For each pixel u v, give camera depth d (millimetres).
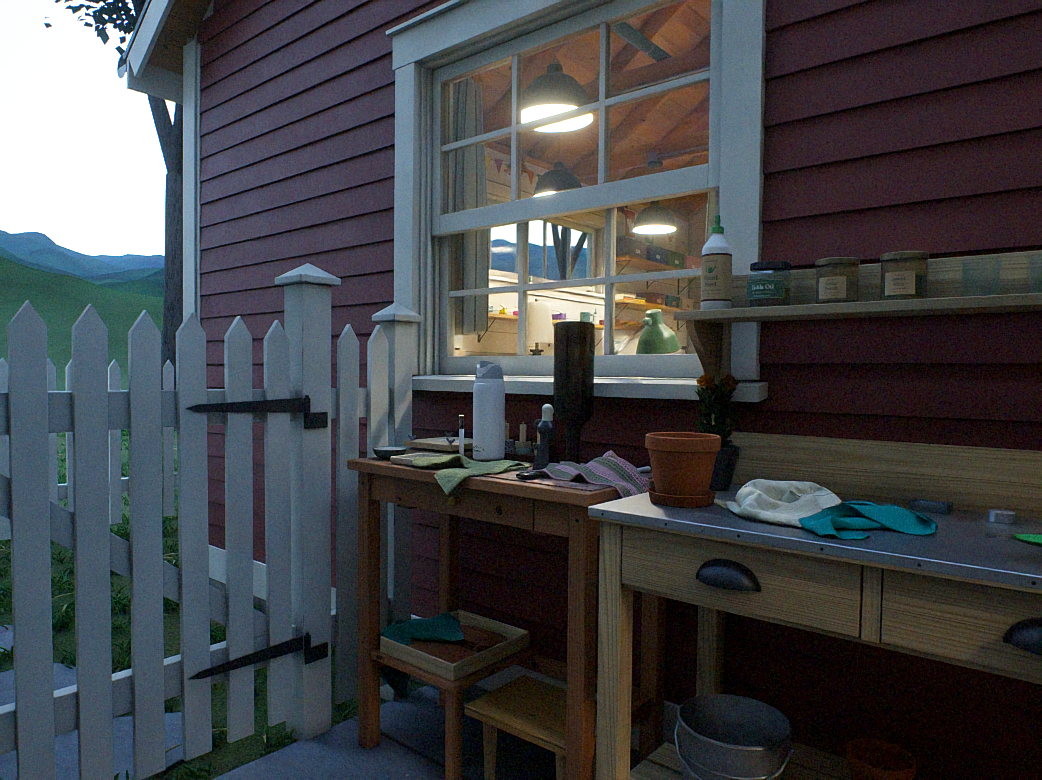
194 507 1632
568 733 1413
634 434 1737
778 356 1503
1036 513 1152
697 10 4502
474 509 1580
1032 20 1212
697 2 4439
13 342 1350
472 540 2107
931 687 1334
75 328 1431
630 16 1791
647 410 1719
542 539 1929
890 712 1375
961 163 1283
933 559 884
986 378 1267
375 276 2377
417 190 2227
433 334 2281
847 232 1413
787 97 1483
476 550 2094
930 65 1311
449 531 2043
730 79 1541
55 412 1424
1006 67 1232
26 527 1375
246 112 2881
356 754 1815
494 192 4603
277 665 1810
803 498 1138
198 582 1644
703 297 1427
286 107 2702
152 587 1564
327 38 2520
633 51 4463
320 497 1895
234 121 2950
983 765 1280
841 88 1413
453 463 1727
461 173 2335
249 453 1734
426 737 1905
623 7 1781
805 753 1399
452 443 1893
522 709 1620
